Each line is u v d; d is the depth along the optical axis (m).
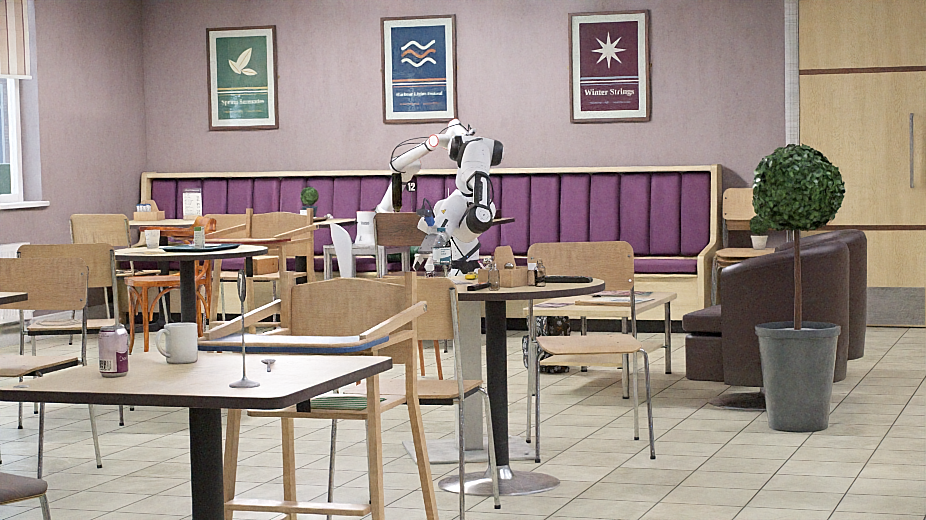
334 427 5.862
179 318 12.547
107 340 4.124
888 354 10.100
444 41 12.287
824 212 7.514
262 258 9.662
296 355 4.485
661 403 8.458
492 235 12.101
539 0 12.057
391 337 4.848
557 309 8.681
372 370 4.266
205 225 10.731
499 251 6.415
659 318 11.342
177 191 12.924
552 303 8.950
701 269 11.189
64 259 7.048
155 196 12.970
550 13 12.038
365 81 12.517
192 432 4.184
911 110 11.308
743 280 8.064
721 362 8.260
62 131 12.065
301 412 4.797
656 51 11.817
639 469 6.818
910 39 11.279
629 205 11.801
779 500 6.197
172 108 13.032
